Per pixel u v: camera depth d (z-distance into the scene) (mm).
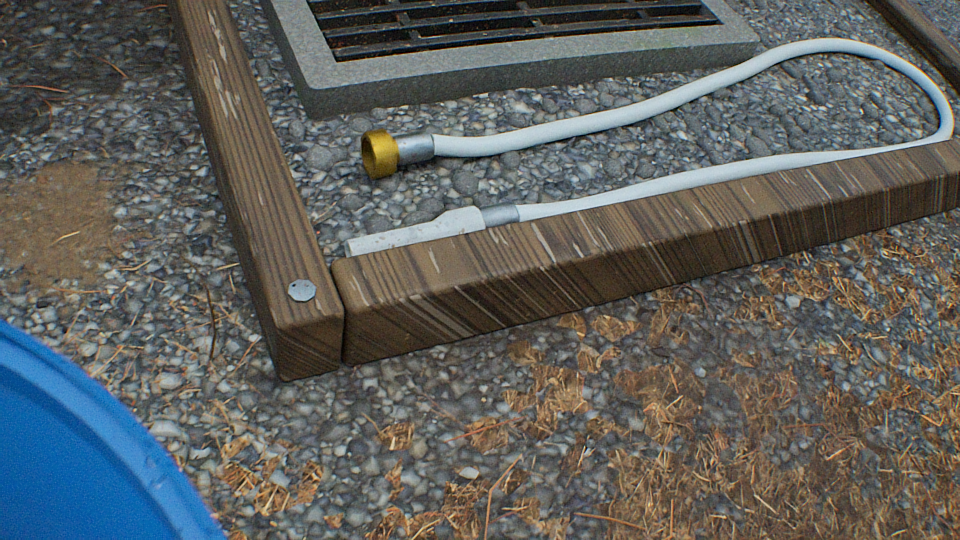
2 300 574
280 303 527
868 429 618
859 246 751
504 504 539
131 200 652
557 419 586
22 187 642
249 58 721
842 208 696
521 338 625
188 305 598
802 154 730
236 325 594
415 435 562
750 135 761
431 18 796
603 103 748
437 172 662
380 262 560
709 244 648
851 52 893
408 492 534
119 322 580
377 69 682
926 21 949
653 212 630
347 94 674
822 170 700
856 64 888
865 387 644
